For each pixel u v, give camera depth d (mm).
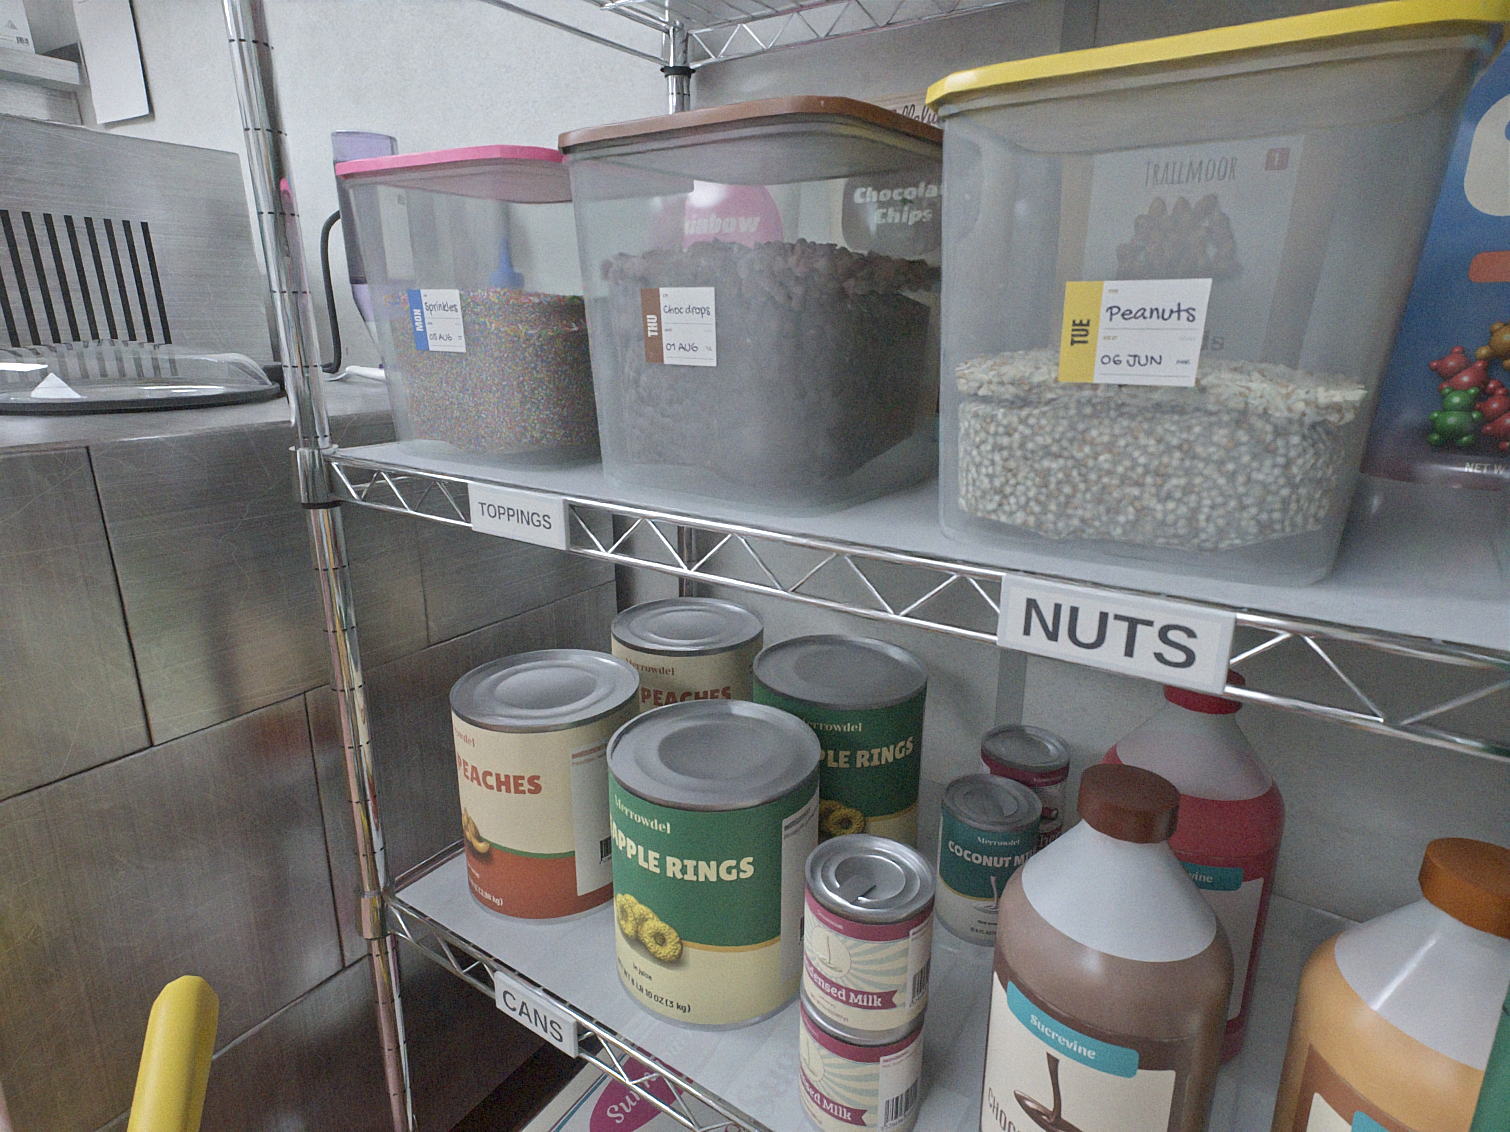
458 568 896
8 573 596
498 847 690
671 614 903
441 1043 988
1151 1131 412
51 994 661
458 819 952
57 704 631
